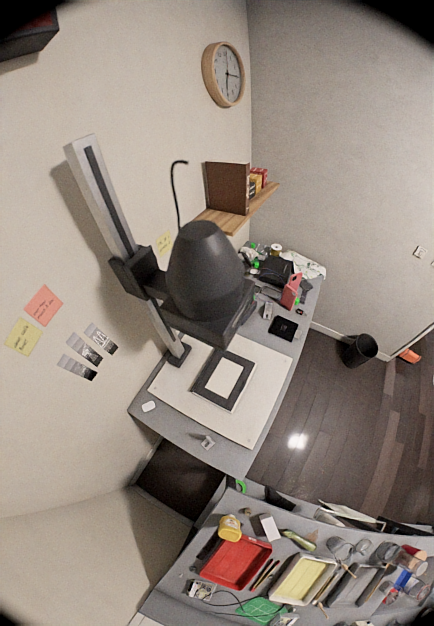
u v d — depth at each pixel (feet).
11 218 0.720
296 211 3.553
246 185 2.038
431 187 1.540
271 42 0.928
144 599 0.842
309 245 4.040
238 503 1.786
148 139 1.266
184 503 3.855
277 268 3.887
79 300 1.493
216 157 2.206
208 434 2.561
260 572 1.208
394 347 4.660
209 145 1.958
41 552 0.762
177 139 1.521
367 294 4.067
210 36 0.708
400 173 1.769
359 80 0.945
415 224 2.208
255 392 2.758
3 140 0.399
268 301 3.657
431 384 4.500
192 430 2.604
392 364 5.187
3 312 0.892
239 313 1.277
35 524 1.090
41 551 0.776
